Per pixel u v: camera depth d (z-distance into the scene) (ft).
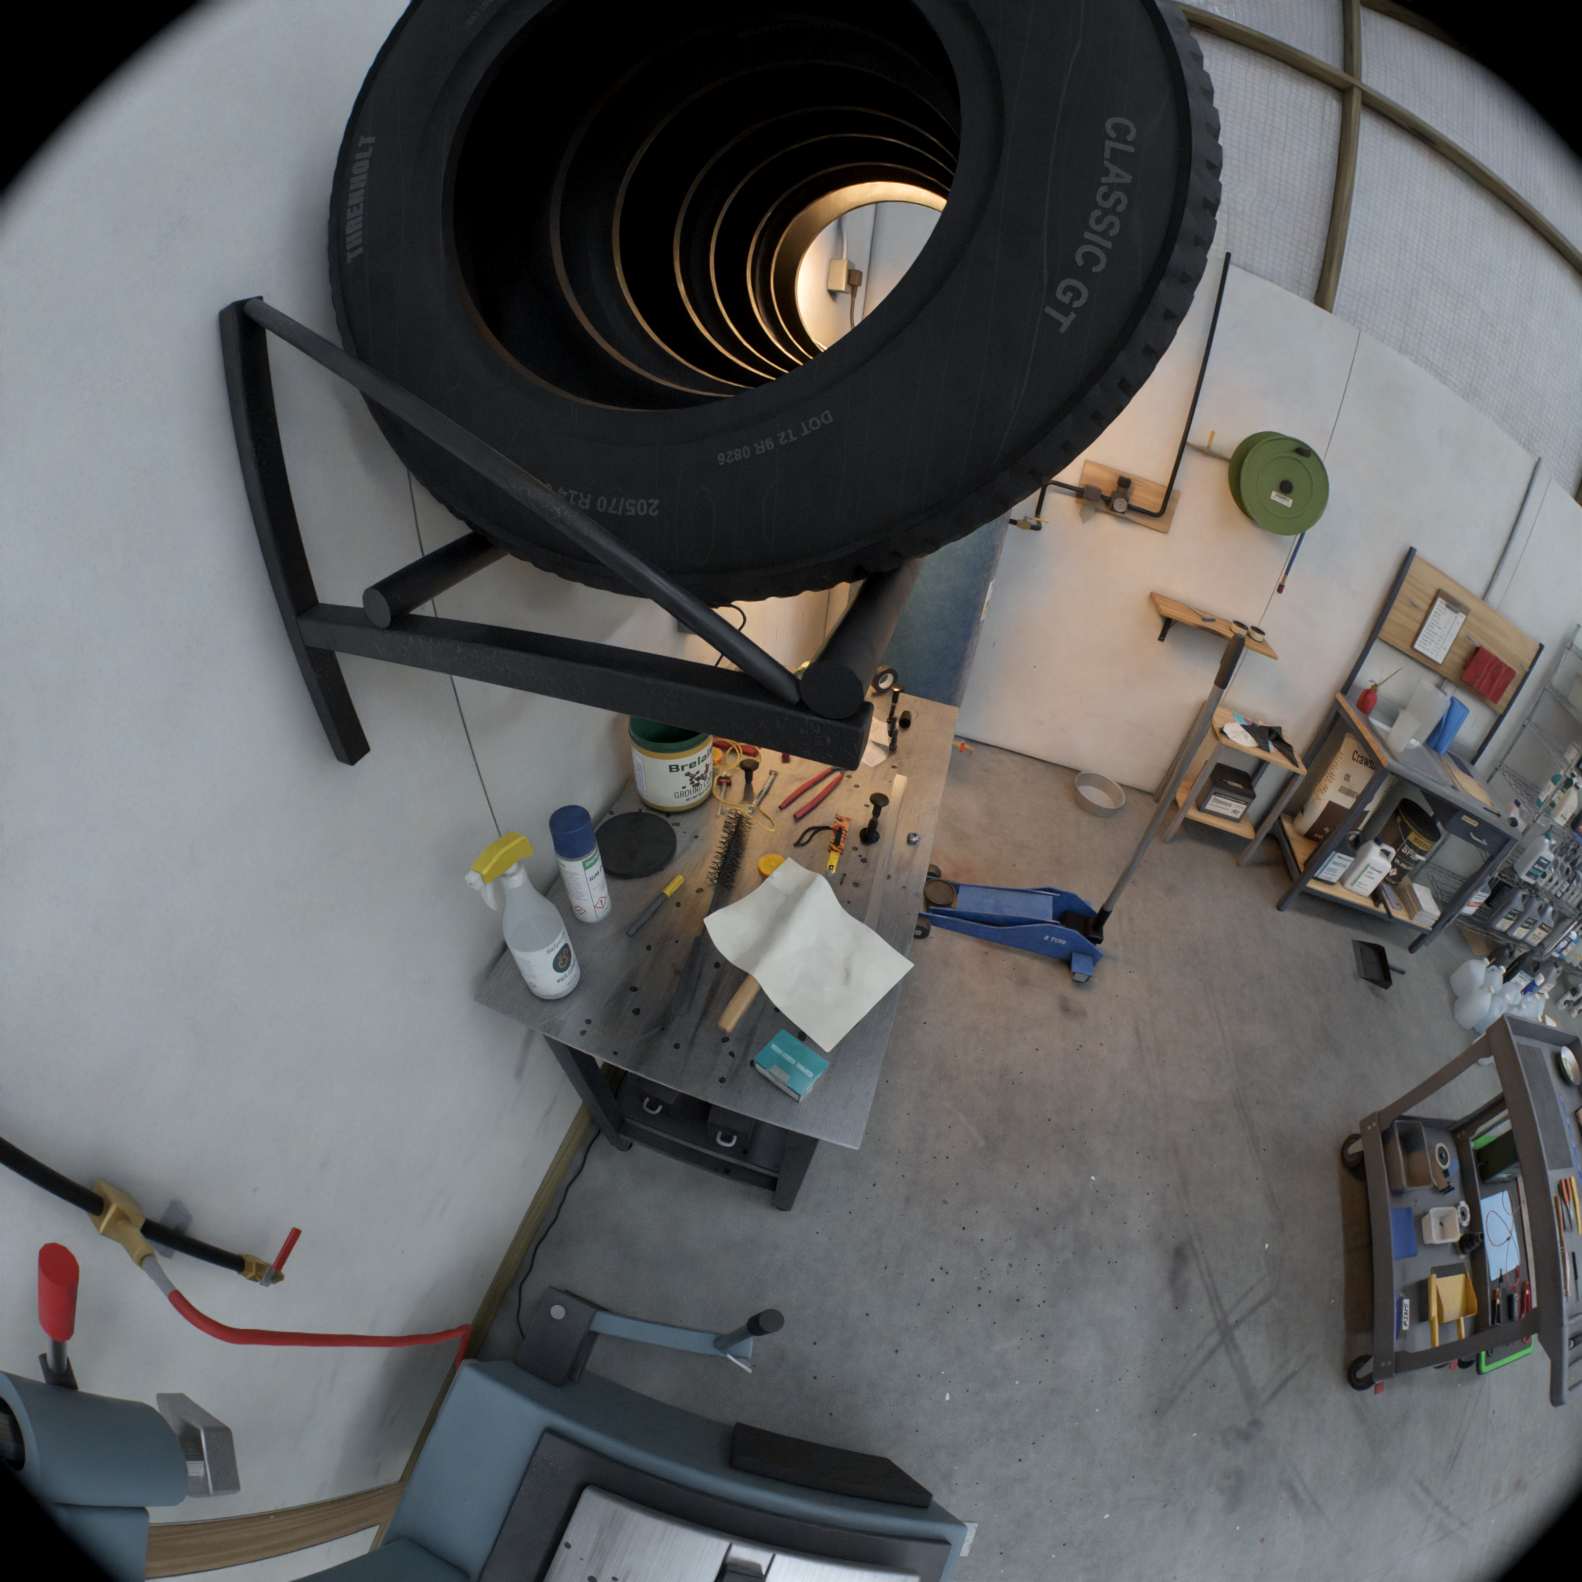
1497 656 4.899
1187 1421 2.887
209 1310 1.036
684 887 3.294
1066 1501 2.527
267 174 0.483
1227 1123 5.072
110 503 0.632
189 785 1.115
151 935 1.030
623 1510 1.405
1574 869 4.901
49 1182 0.508
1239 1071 5.525
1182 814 7.801
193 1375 0.836
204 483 0.876
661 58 0.781
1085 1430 3.001
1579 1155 1.836
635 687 1.101
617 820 3.560
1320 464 4.562
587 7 0.528
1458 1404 1.821
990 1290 4.003
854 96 1.063
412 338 0.951
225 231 0.506
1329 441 4.710
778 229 2.185
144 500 0.724
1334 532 5.396
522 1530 1.316
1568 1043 2.657
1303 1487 1.982
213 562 1.001
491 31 0.388
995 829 8.069
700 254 1.836
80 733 0.736
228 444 0.892
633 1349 3.469
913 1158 4.880
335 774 1.684
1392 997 6.243
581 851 2.707
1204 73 0.290
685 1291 3.883
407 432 1.126
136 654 0.853
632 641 3.542
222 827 1.258
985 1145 4.987
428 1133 2.534
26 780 0.594
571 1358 2.517
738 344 2.109
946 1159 4.882
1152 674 7.755
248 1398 1.061
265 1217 1.428
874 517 1.049
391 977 2.163
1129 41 0.288
